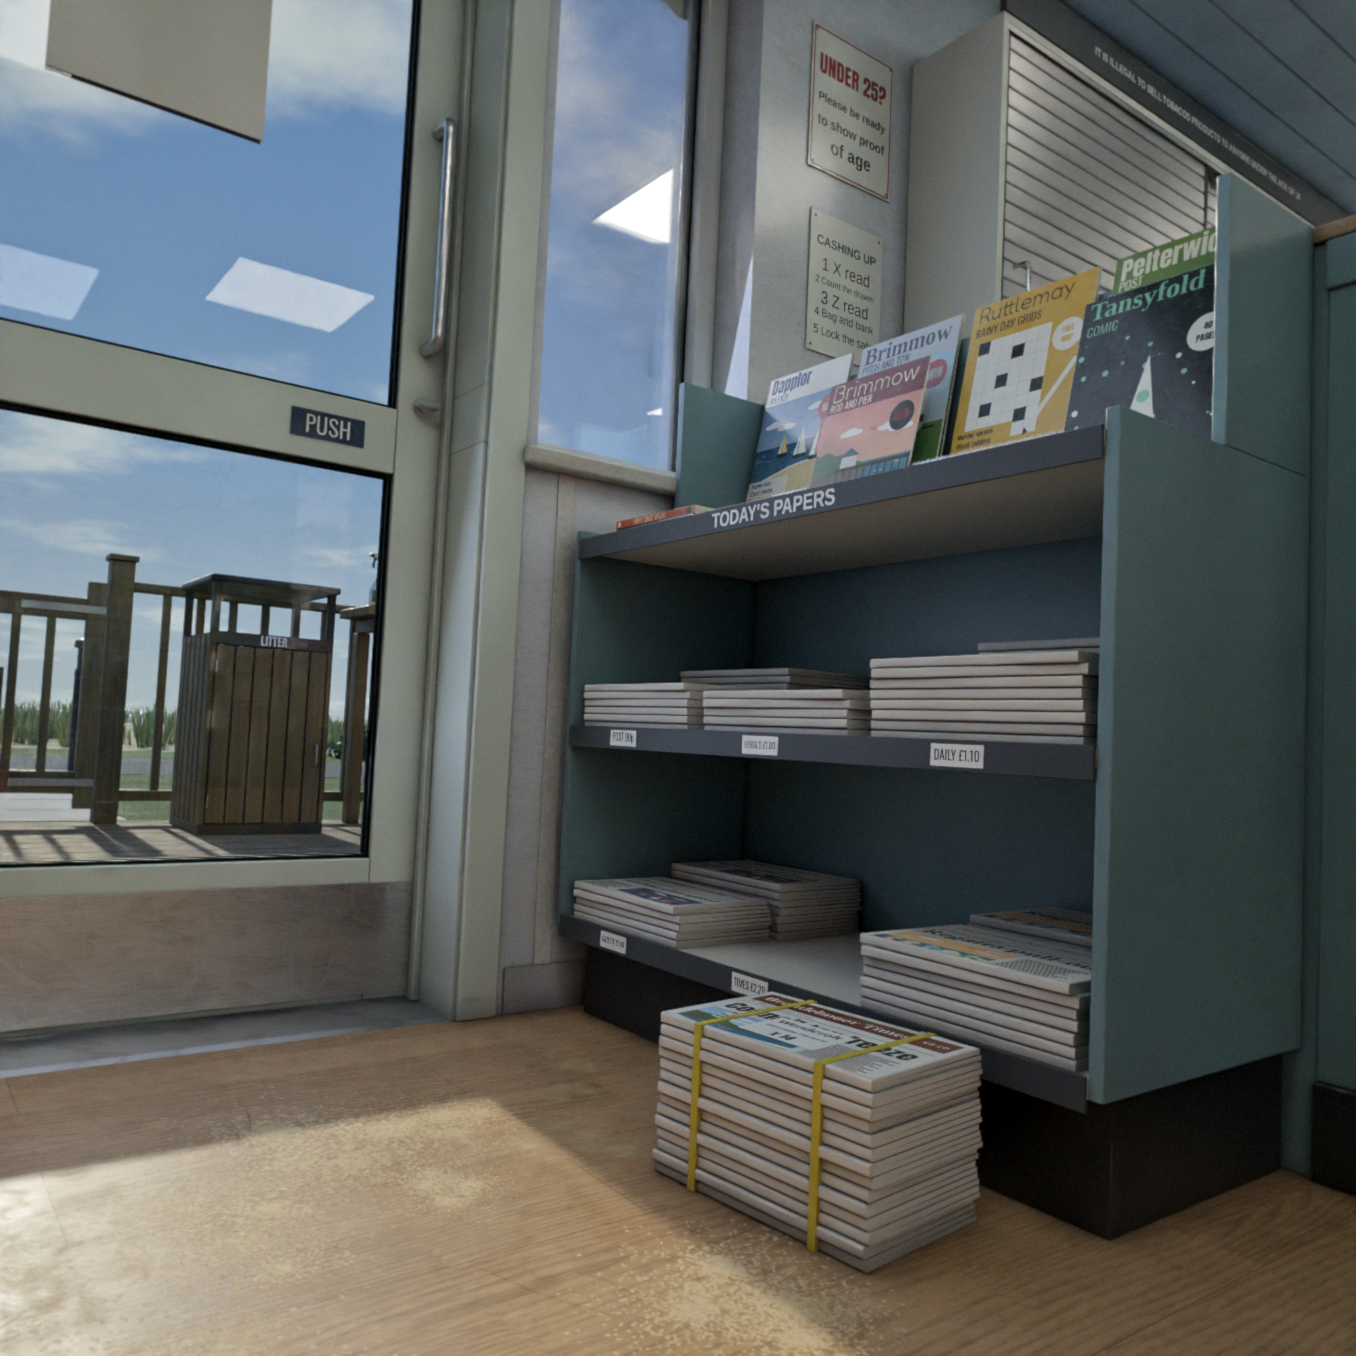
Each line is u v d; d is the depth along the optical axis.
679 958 1.522
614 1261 0.958
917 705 1.227
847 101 2.268
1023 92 2.250
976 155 2.234
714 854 1.981
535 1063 1.515
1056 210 2.314
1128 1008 1.032
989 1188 1.154
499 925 1.753
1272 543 1.217
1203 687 1.123
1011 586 1.586
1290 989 1.227
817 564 1.825
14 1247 0.933
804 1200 1.009
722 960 1.492
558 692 1.836
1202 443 1.129
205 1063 1.448
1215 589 1.141
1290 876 1.231
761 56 2.134
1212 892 1.128
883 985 1.237
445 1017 1.721
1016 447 1.127
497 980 1.763
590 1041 1.636
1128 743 1.039
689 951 1.544
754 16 2.161
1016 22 2.225
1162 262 1.424
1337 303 1.264
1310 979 1.241
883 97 2.334
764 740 1.409
